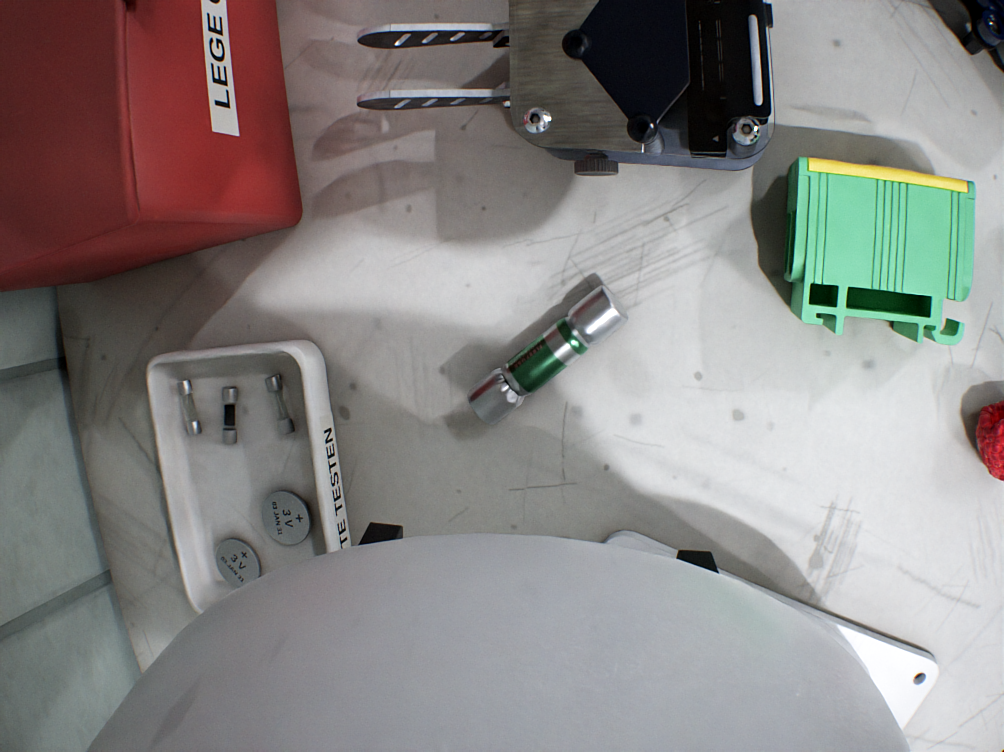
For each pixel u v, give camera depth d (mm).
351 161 249
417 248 247
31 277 223
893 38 196
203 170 202
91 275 263
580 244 232
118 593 307
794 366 220
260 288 264
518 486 248
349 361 258
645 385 233
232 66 219
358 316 255
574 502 244
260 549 275
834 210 183
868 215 180
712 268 223
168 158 187
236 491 274
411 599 53
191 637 57
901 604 218
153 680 51
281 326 264
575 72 190
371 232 250
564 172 231
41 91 176
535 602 52
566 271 235
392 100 206
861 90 202
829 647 57
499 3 228
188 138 196
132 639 309
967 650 212
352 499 265
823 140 208
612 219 229
